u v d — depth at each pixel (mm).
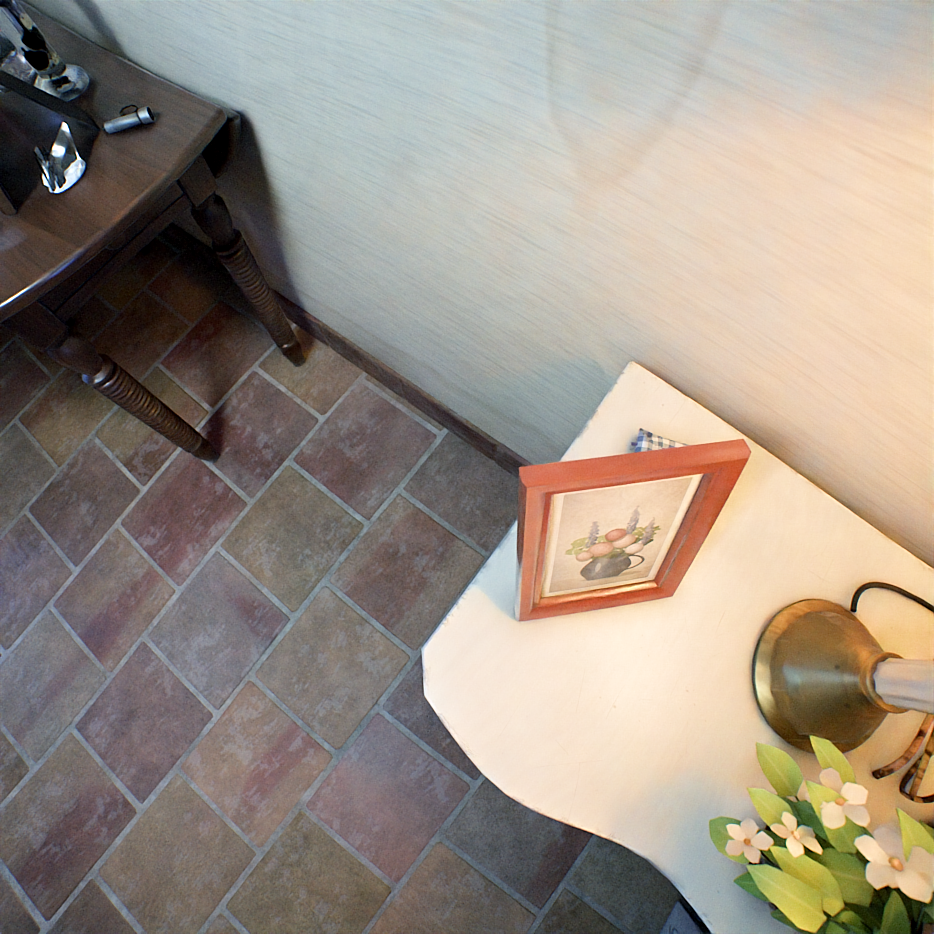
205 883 877
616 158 364
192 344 1299
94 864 891
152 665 1025
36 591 1082
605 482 288
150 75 610
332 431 1201
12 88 493
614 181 383
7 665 1024
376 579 1083
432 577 1082
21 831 911
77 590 1082
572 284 525
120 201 524
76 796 932
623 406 494
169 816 919
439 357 912
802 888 236
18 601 1074
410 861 891
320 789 940
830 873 246
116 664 1025
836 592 426
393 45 396
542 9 299
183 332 1315
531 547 333
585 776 384
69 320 1317
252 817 920
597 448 480
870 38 214
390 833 910
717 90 275
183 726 982
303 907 863
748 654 411
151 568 1098
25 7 680
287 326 1106
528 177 438
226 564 1099
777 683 382
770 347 411
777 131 271
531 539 325
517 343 699
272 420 1215
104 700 998
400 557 1098
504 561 447
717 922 342
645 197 377
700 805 372
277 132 624
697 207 353
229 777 947
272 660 1028
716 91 275
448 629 428
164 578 1091
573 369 660
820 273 325
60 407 1250
